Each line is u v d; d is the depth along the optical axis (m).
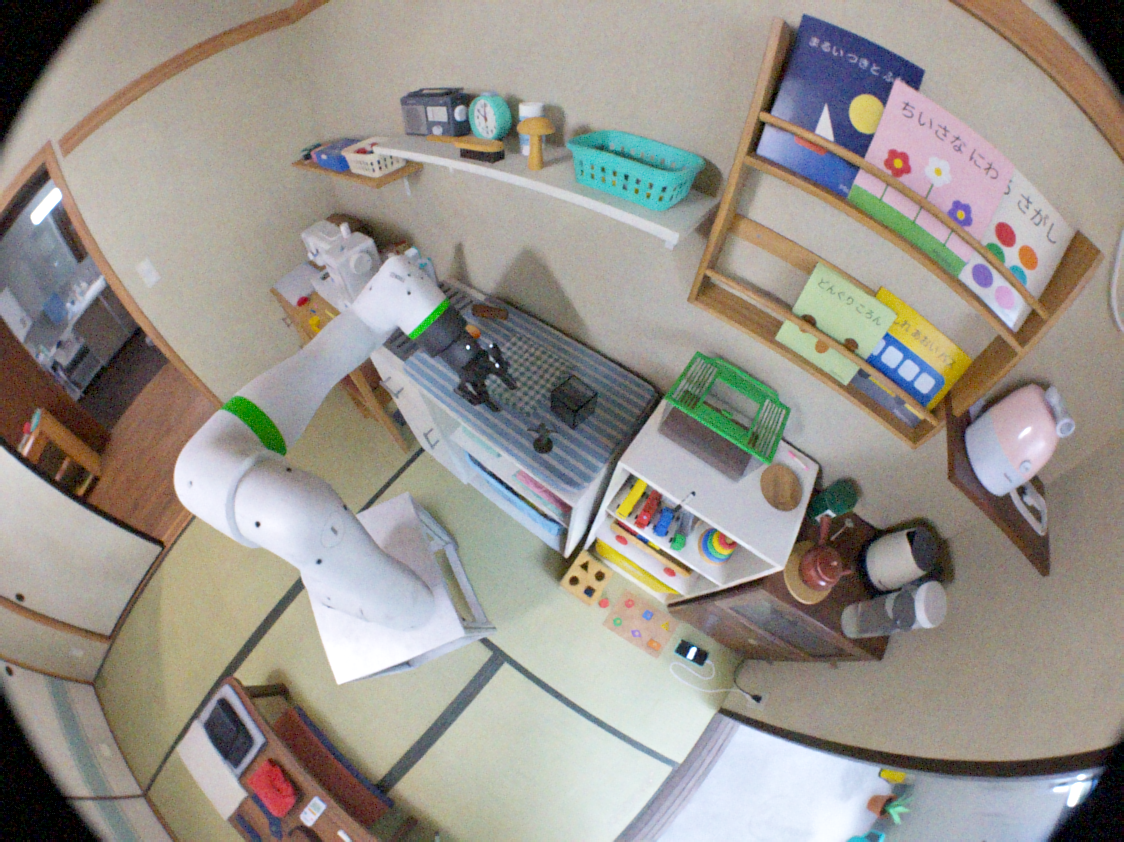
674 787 0.958
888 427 0.521
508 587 1.393
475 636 0.980
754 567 0.765
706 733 1.086
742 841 0.774
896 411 0.520
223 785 0.470
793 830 0.765
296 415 0.449
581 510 0.939
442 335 0.625
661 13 0.338
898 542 0.613
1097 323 0.151
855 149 0.320
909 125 0.245
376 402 1.324
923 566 0.543
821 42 0.247
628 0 0.340
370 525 0.903
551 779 0.979
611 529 1.252
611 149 0.551
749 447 0.625
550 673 1.220
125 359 1.885
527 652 1.259
